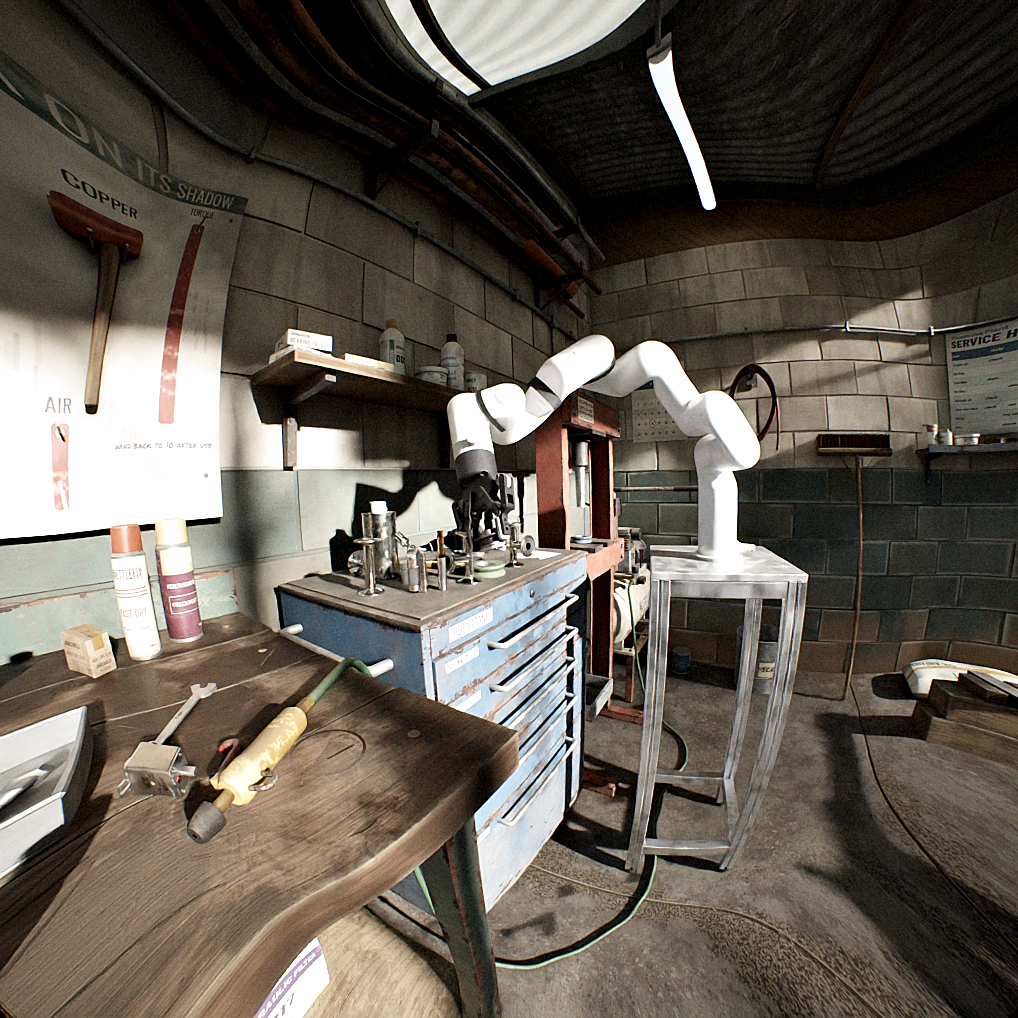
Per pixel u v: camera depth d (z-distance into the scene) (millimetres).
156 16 474
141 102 450
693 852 824
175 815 183
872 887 621
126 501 520
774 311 1883
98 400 448
